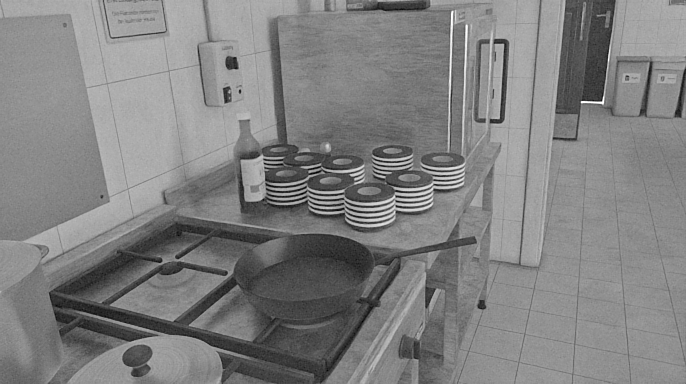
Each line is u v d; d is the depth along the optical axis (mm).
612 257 2913
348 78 1679
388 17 1563
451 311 1705
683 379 2001
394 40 1578
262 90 1756
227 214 1357
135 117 1269
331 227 1253
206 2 1441
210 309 1020
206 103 1490
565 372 2065
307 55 1710
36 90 1029
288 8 1851
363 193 1281
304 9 1954
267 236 1230
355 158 1511
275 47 1801
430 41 1536
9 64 976
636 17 5969
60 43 1065
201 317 995
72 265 1083
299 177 1374
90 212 1179
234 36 1588
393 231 1216
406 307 1003
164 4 1312
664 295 2540
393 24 1563
